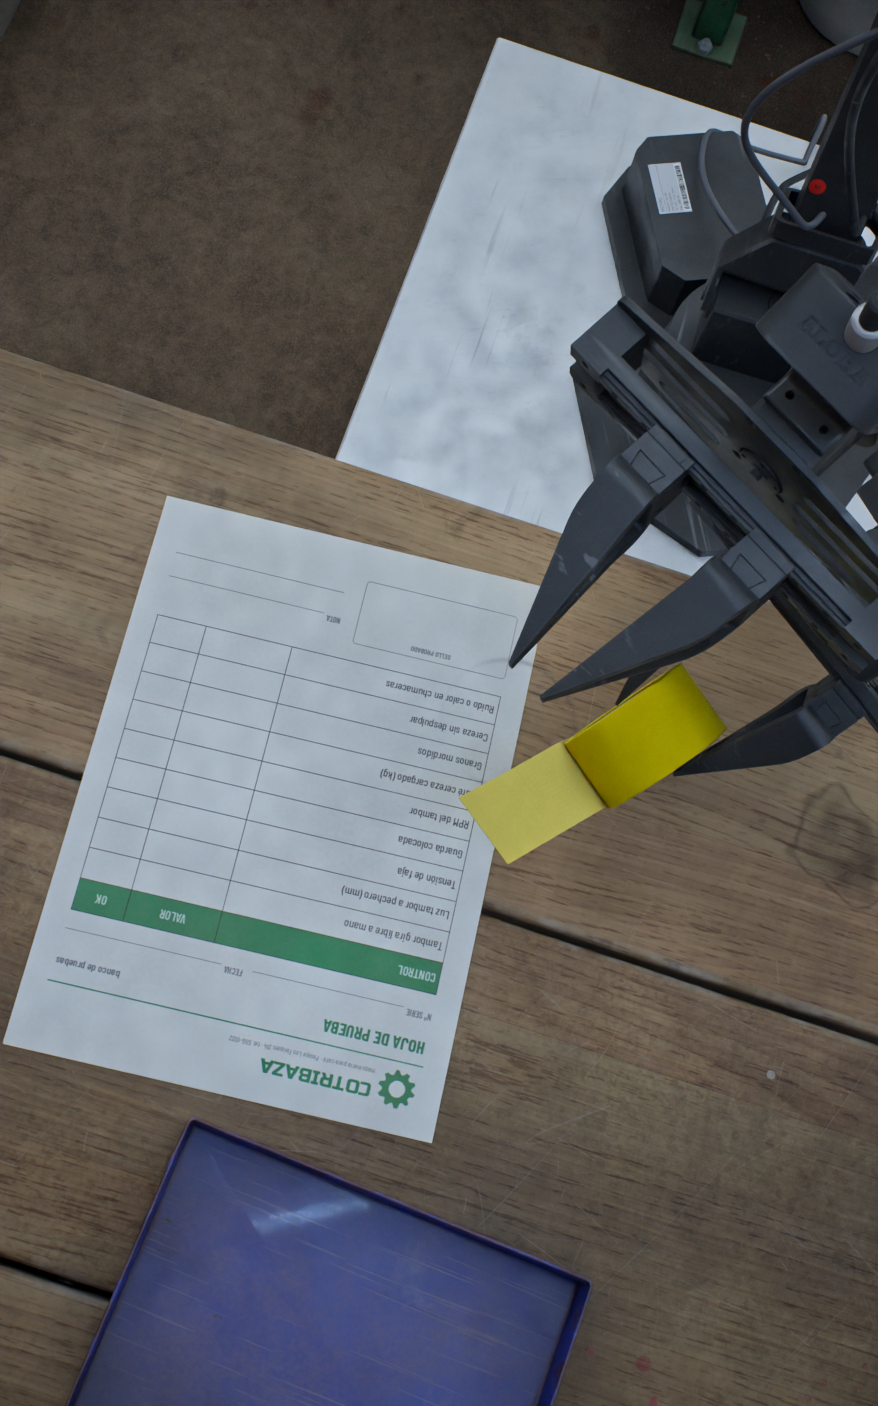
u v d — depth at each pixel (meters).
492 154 1.223
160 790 0.864
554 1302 0.805
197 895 0.849
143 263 1.958
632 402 0.592
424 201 2.023
